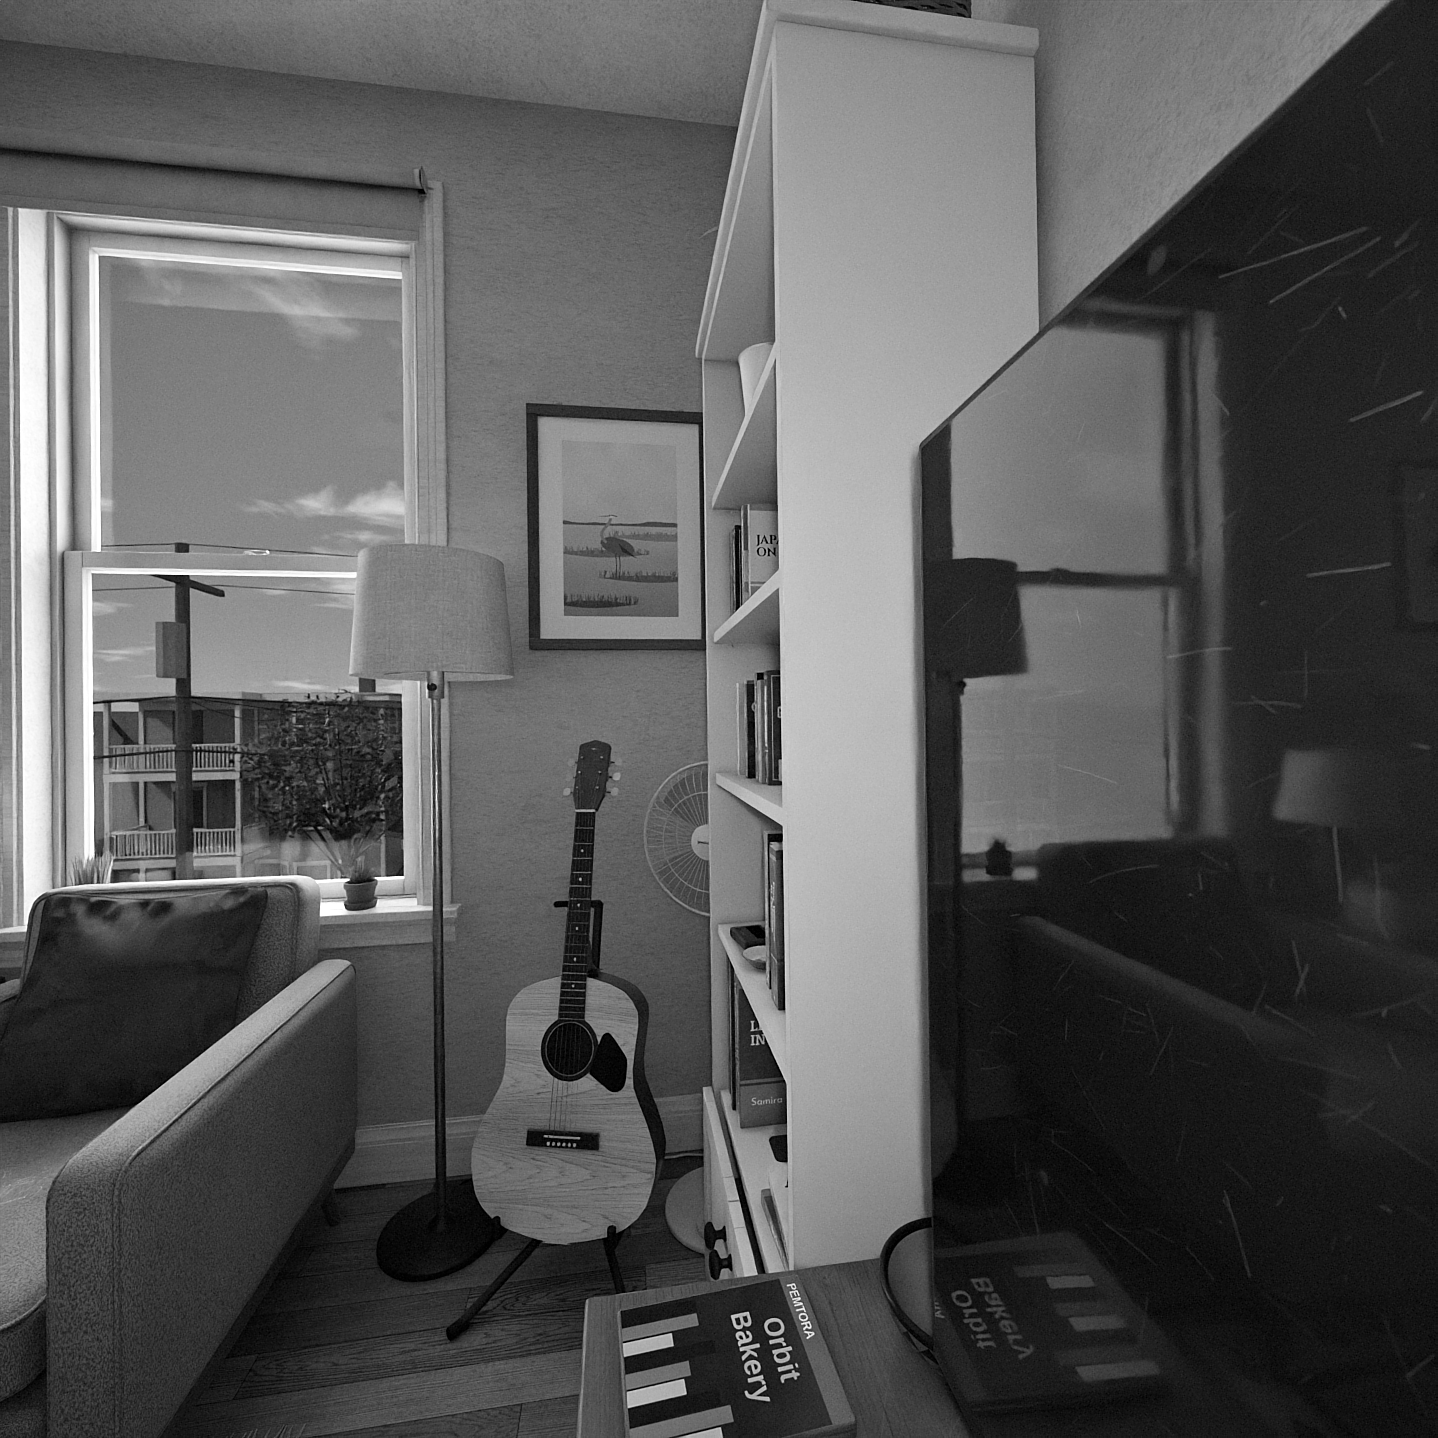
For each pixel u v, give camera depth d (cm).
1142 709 26.7
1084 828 30.1
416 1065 165.0
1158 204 57.4
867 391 68.2
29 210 156.7
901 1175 68.0
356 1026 151.7
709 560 126.3
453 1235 142.9
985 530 37.9
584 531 170.9
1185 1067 24.8
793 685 66.8
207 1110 97.9
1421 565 17.3
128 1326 82.6
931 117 69.5
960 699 41.0
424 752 165.1
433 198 165.9
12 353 153.0
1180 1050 25.1
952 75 69.9
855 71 68.3
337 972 145.9
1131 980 27.4
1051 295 71.7
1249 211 21.9
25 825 153.5
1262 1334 22.0
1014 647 35.3
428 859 165.0
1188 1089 24.7
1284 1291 21.2
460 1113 166.4
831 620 67.4
